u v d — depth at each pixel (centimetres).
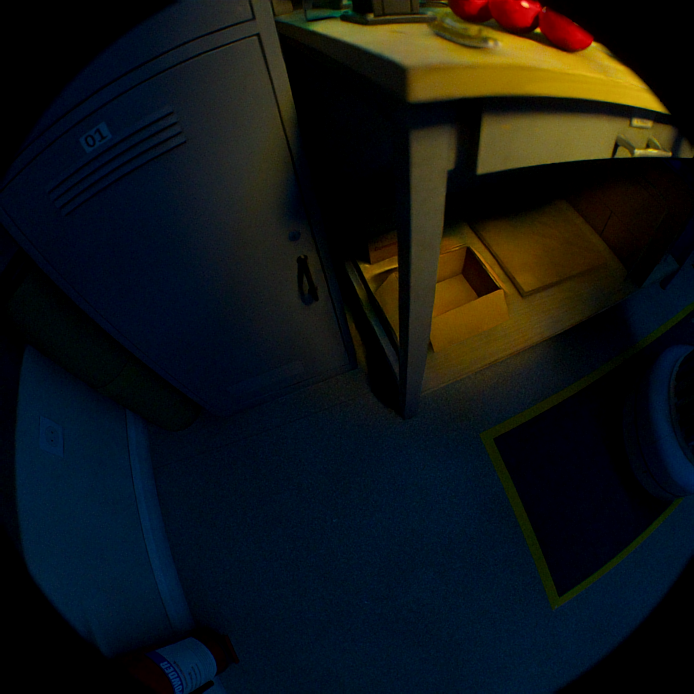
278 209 49.5
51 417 60.2
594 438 86.5
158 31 20.0
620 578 64.7
